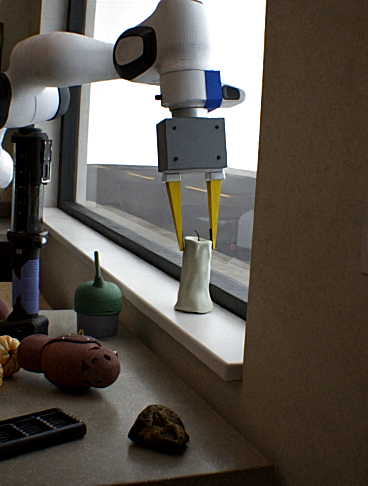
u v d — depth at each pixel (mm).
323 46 659
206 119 1045
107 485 657
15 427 733
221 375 841
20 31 2614
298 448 706
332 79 647
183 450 747
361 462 599
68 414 783
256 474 715
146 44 1051
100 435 773
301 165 706
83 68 1242
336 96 641
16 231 1081
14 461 688
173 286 1254
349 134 623
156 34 1052
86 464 697
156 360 1060
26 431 733
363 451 596
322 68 663
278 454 747
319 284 674
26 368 908
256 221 802
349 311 625
